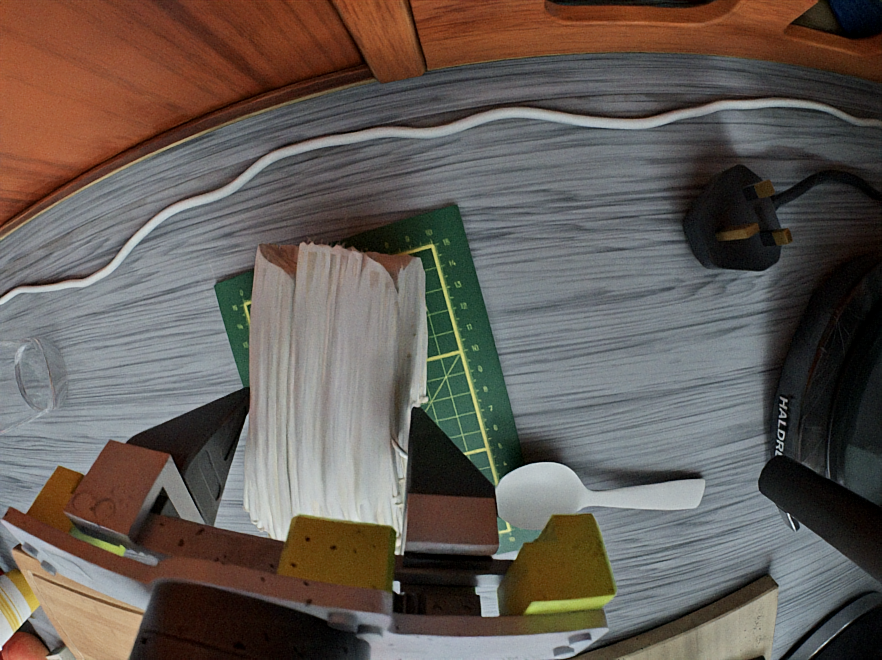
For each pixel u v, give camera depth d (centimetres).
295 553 7.0
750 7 10.8
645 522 19.4
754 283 17.4
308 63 15.3
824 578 19.1
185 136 18.0
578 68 16.8
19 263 20.9
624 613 20.4
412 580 9.5
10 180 14.5
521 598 7.9
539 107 17.3
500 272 18.4
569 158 17.5
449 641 7.3
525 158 17.6
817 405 14.7
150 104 14.4
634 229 17.6
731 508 19.0
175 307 20.0
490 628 7.3
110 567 6.5
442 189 18.1
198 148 18.7
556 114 16.8
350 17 11.7
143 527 7.7
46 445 22.7
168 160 18.9
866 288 13.8
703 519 19.2
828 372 14.5
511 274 18.4
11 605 22.5
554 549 8.4
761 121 16.2
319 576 6.7
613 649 20.1
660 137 16.9
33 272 20.8
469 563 9.3
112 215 19.7
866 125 14.9
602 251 17.9
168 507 9.1
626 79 16.7
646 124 16.5
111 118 14.1
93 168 17.9
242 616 5.7
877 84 14.5
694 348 18.1
